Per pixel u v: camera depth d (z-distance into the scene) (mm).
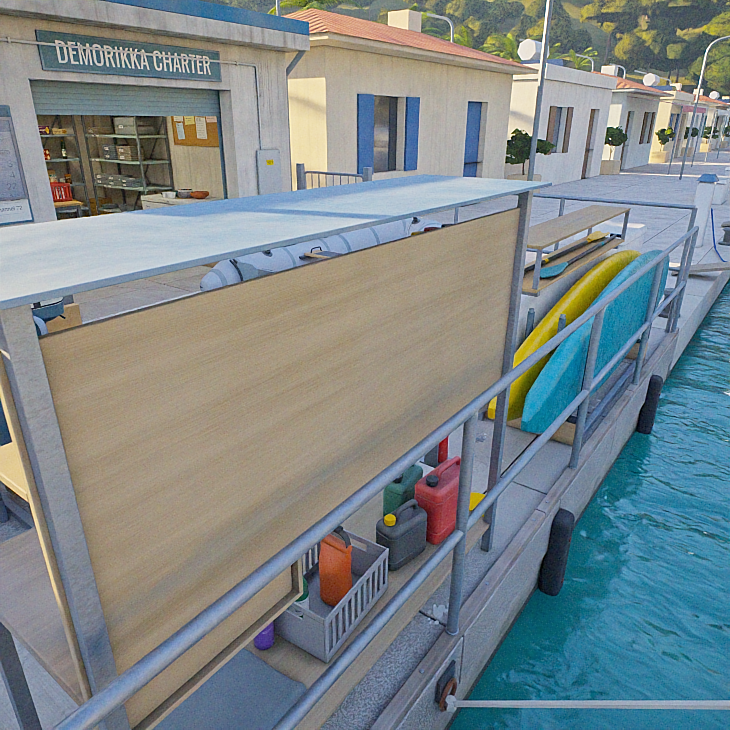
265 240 1035
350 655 1505
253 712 1730
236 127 6581
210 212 1347
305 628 1903
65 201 7376
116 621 1023
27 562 1361
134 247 974
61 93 5228
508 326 2214
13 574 1325
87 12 4744
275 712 1708
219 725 1693
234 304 1068
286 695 1763
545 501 2910
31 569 1340
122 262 871
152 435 989
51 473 828
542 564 3102
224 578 1231
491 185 1944
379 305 1462
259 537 1295
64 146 8668
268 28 6248
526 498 3015
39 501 852
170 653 954
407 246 1502
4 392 775
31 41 4711
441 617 2290
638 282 4139
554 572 3052
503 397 2328
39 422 796
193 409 1049
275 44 6373
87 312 5897
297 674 1872
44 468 818
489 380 2203
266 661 1917
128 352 912
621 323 3968
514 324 2199
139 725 1190
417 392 1745
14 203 4904
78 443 880
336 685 1836
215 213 1333
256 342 1138
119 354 900
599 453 3583
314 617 1854
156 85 5688
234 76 6394
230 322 1070
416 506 2345
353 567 2271
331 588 2091
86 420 882
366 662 1915
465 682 2467
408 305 1578
